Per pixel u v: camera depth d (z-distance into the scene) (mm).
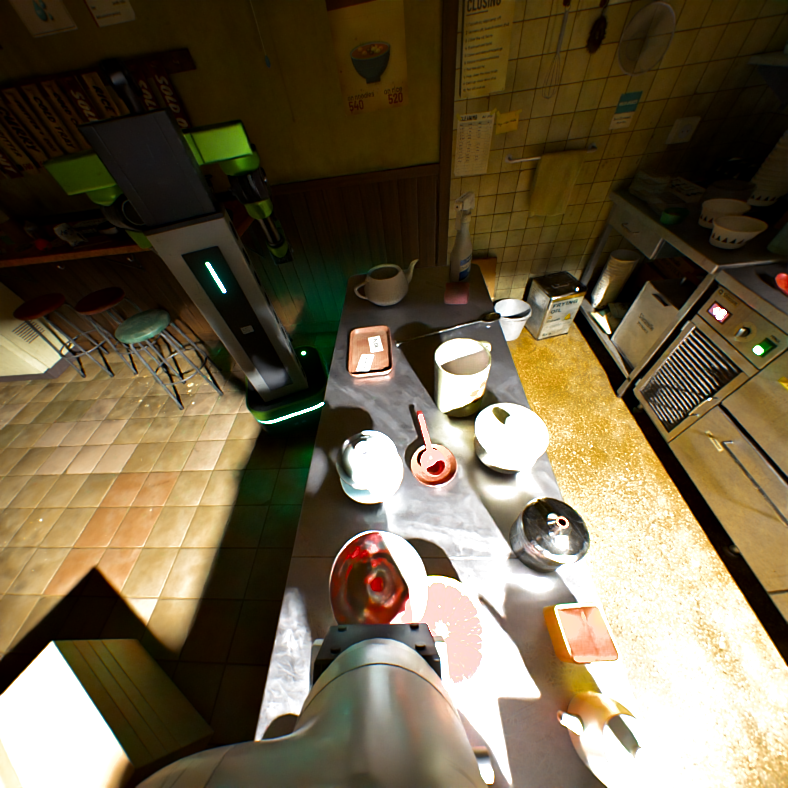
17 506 1666
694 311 1207
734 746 862
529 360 1921
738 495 1045
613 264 1710
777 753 846
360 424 592
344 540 456
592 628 351
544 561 354
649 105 1327
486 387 615
